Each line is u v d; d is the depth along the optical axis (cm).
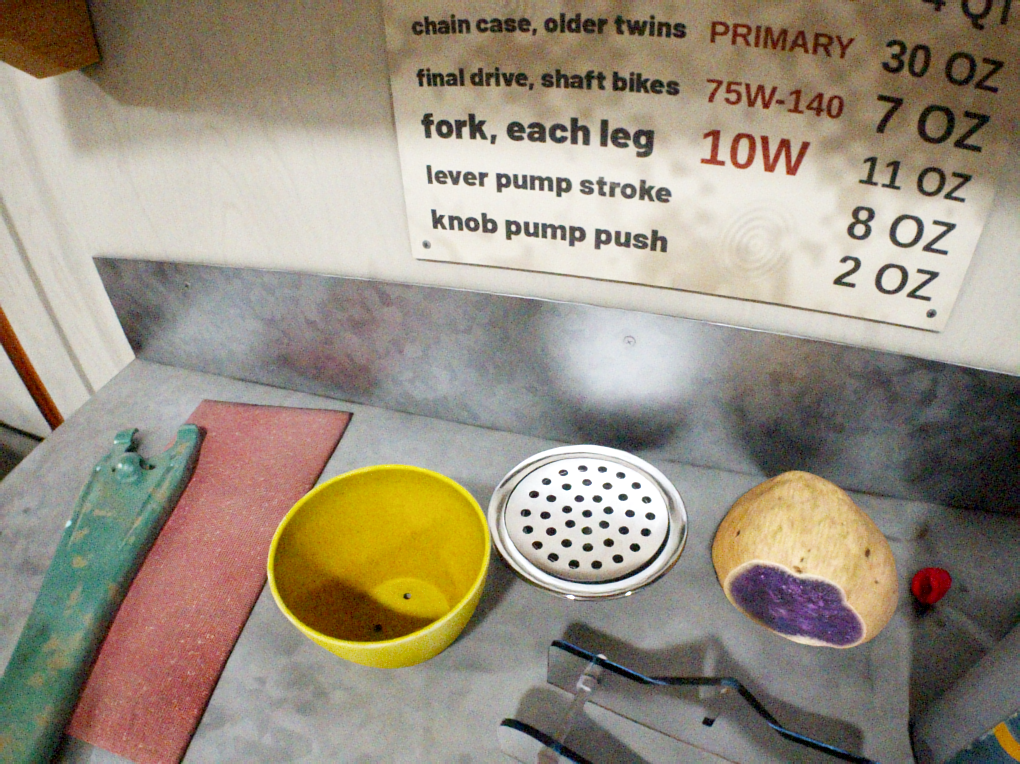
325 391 44.8
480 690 27.1
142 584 31.5
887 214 25.0
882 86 21.7
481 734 25.3
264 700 26.5
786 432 34.3
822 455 34.5
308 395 45.5
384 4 26.0
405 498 30.5
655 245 30.0
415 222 33.5
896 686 25.1
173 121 34.2
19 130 38.5
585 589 28.6
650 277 31.2
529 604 30.9
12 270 50.6
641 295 32.6
